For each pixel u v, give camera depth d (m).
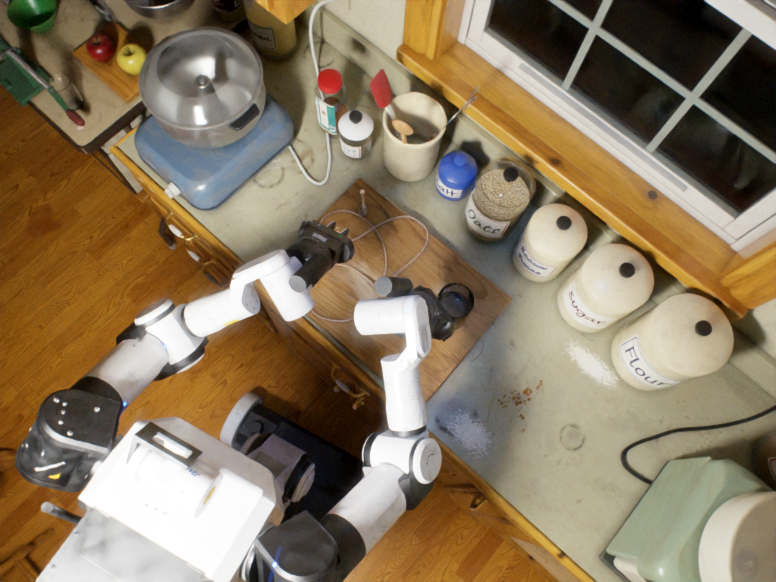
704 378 1.356
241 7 1.645
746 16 0.860
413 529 2.090
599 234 1.365
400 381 1.035
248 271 1.037
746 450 1.311
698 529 1.005
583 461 1.288
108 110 1.562
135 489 0.850
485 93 1.313
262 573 0.858
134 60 1.520
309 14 1.545
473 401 1.317
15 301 2.273
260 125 1.384
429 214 1.450
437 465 1.037
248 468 0.908
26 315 2.258
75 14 1.652
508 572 2.060
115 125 1.552
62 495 2.070
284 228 1.422
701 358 1.135
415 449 1.006
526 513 1.251
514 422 1.307
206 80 1.275
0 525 2.031
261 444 1.523
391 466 1.015
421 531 2.089
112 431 0.898
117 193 2.428
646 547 1.067
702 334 1.120
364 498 0.947
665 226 1.234
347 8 1.428
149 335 1.079
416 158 1.364
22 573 1.988
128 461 0.782
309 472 1.528
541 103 1.312
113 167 1.933
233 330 2.277
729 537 0.899
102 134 1.540
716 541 0.926
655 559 1.010
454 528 2.096
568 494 1.266
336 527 0.893
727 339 1.153
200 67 1.373
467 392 1.323
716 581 0.909
